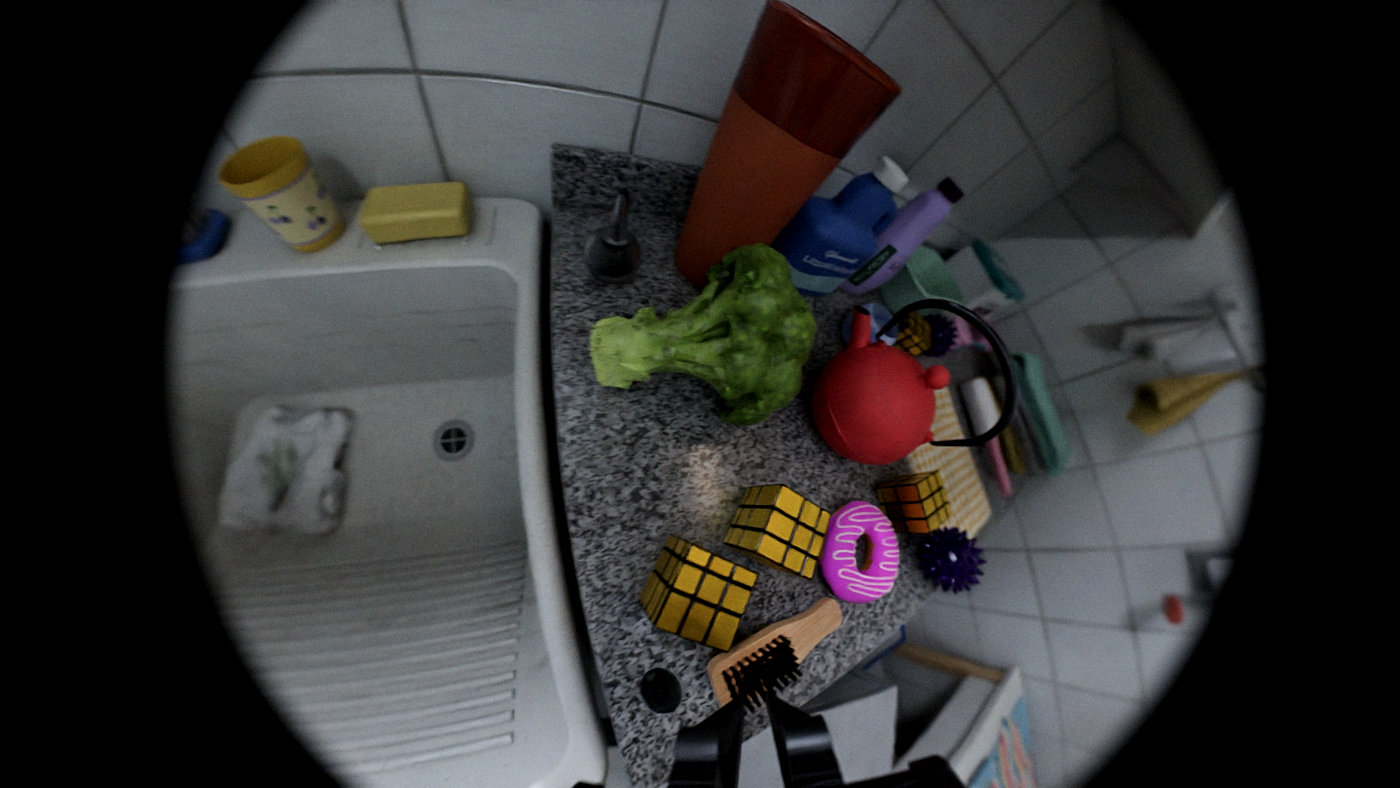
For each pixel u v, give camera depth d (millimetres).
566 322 261
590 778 133
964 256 530
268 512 237
